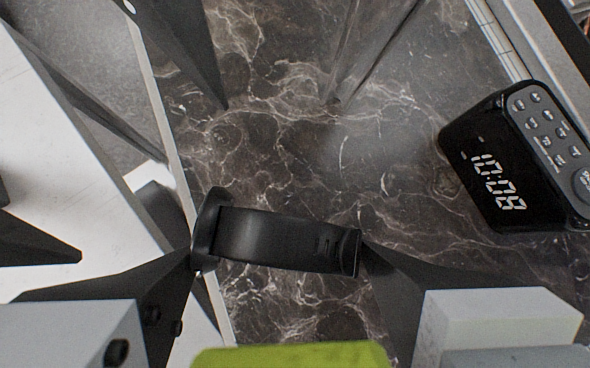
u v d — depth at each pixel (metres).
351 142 0.300
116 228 0.349
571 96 0.322
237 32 0.318
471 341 0.069
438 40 0.347
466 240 0.288
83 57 1.244
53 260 0.087
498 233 0.288
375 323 0.259
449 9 0.361
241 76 0.305
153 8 0.079
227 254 0.096
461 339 0.068
